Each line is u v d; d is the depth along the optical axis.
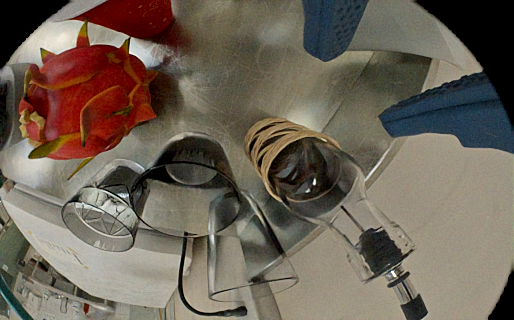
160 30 0.062
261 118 0.160
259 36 0.088
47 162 0.112
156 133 0.148
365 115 0.123
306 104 0.153
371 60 0.098
